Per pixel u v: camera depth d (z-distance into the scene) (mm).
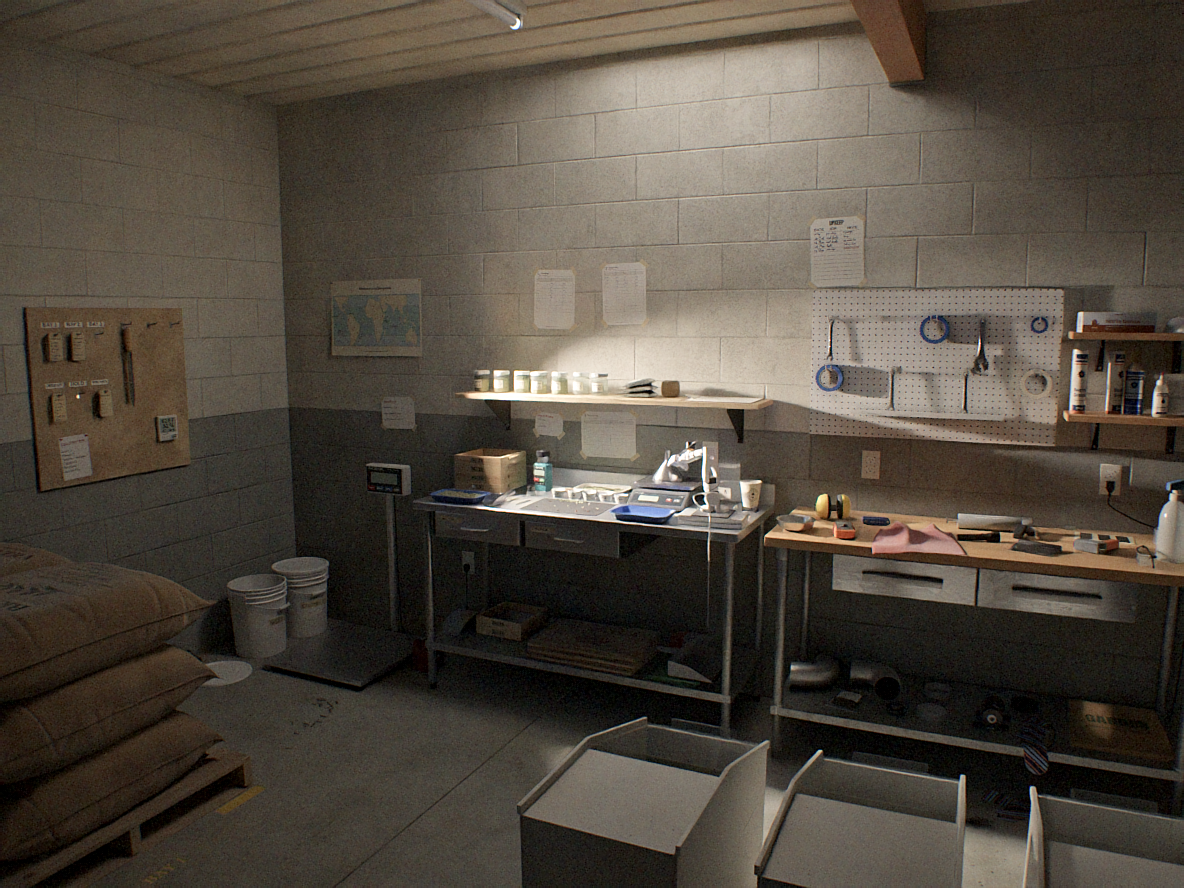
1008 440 3395
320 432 4923
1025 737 3063
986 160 3326
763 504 3844
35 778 2524
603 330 4106
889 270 3532
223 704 3900
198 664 3011
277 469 4951
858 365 3608
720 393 3902
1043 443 3342
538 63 4070
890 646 3715
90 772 2626
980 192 3350
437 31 3593
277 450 4944
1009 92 3259
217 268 4484
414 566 4754
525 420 4345
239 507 4710
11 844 2394
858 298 3574
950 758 3380
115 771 2699
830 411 3680
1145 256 3135
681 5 3290
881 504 3661
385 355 4657
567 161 4077
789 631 3899
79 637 2566
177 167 4218
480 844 2849
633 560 4186
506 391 4196
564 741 3570
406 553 4766
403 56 3932
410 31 3560
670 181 3878
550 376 4255
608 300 4074
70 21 3324
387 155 4503
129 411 4040
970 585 2995
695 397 3801
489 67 4128
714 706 3890
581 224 4087
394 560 4687
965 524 3342
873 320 3560
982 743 3060
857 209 3555
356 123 4562
